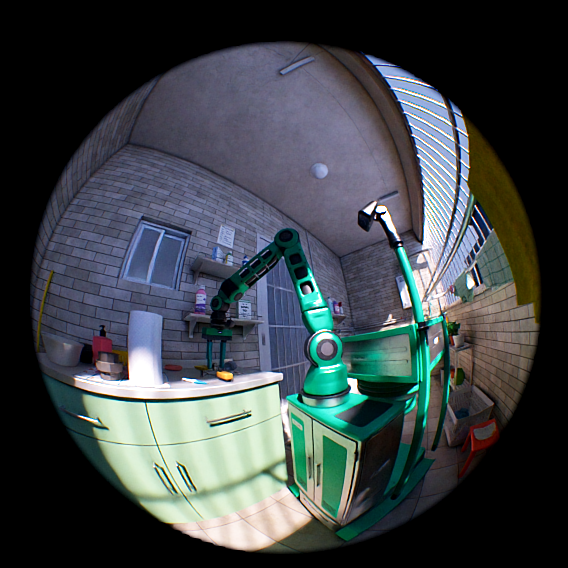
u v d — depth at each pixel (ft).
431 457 0.922
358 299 9.572
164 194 2.689
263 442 1.601
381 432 0.726
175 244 3.160
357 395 1.448
